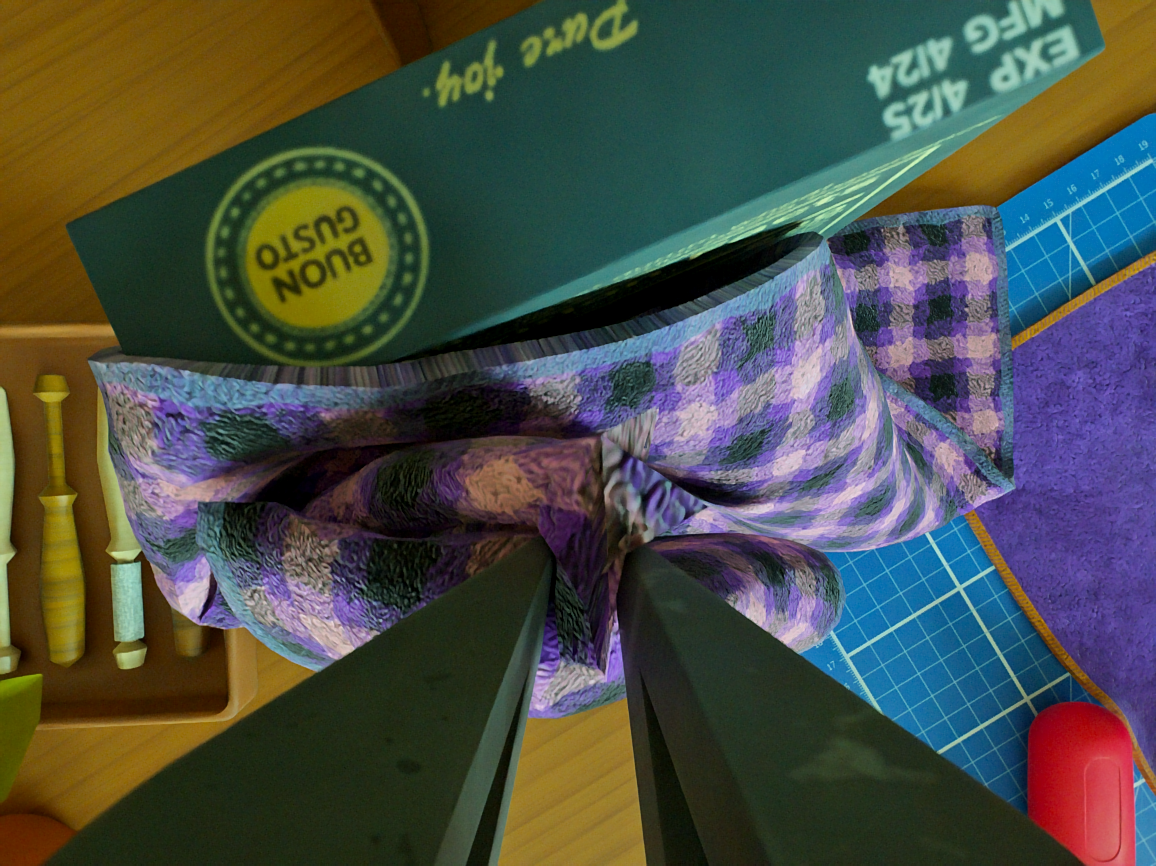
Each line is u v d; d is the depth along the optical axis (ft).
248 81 0.981
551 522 0.314
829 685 0.220
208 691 0.999
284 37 0.980
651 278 0.494
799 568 0.576
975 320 0.995
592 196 0.361
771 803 0.171
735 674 0.224
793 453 0.600
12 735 0.702
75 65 0.976
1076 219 1.008
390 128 0.364
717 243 0.454
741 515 0.740
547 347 0.404
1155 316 1.008
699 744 0.207
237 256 0.375
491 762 0.214
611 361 0.426
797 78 0.350
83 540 0.989
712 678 0.221
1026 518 1.015
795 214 0.473
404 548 0.356
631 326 0.427
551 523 0.314
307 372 0.364
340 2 0.980
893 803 0.173
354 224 0.369
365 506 0.397
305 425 0.375
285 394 0.360
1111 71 1.007
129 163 0.982
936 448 0.968
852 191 0.479
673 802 0.257
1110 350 1.008
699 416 0.499
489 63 0.358
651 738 0.272
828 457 0.634
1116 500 1.017
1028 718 1.035
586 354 0.412
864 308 0.985
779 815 0.168
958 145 0.472
